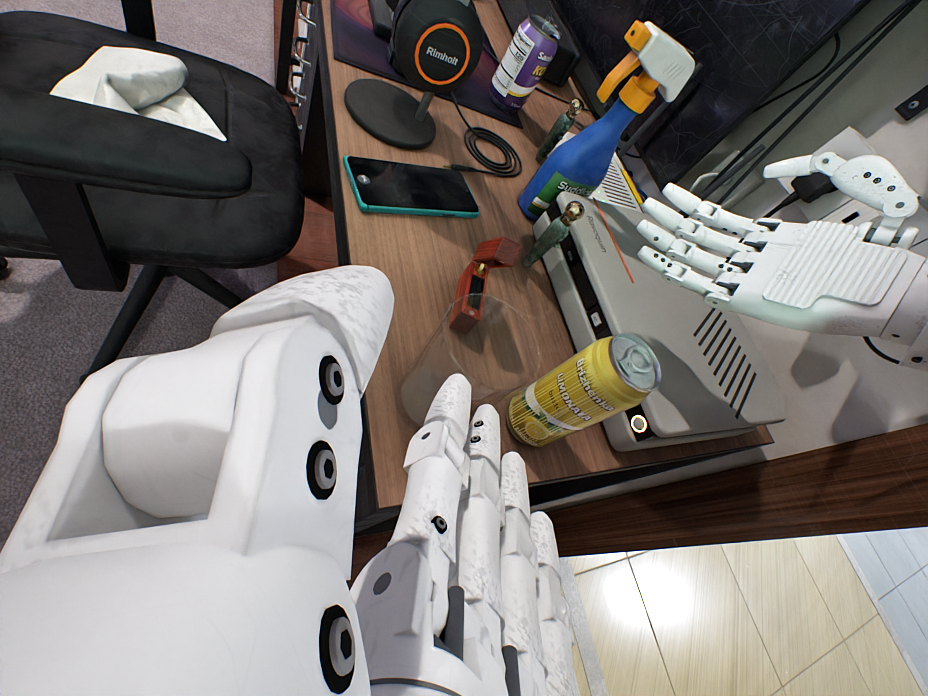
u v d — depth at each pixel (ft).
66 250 1.539
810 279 0.881
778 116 1.688
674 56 1.256
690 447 1.516
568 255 1.507
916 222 1.378
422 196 1.472
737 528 1.942
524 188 1.750
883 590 5.549
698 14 1.929
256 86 2.563
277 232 2.149
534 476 1.151
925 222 1.360
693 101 1.947
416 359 1.162
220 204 2.040
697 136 1.927
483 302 1.260
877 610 5.279
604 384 0.872
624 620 3.630
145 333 2.994
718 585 4.301
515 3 2.666
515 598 0.337
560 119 1.861
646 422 1.202
